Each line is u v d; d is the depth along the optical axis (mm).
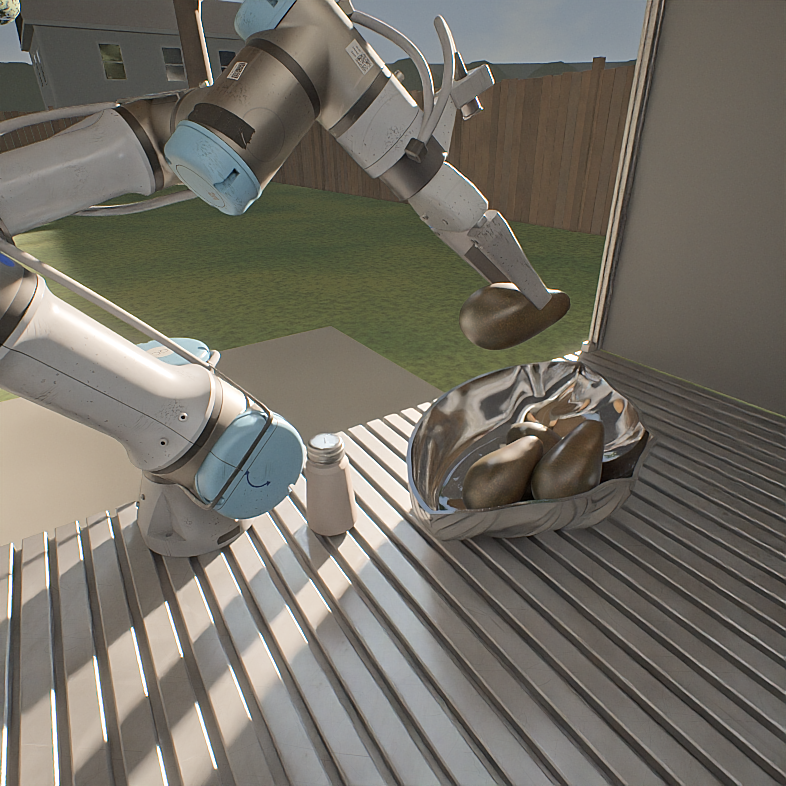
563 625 451
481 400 700
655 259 864
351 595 483
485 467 541
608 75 5745
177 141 316
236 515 401
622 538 543
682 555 520
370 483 653
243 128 320
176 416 358
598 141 6057
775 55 658
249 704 405
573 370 728
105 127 368
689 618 453
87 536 578
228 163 320
